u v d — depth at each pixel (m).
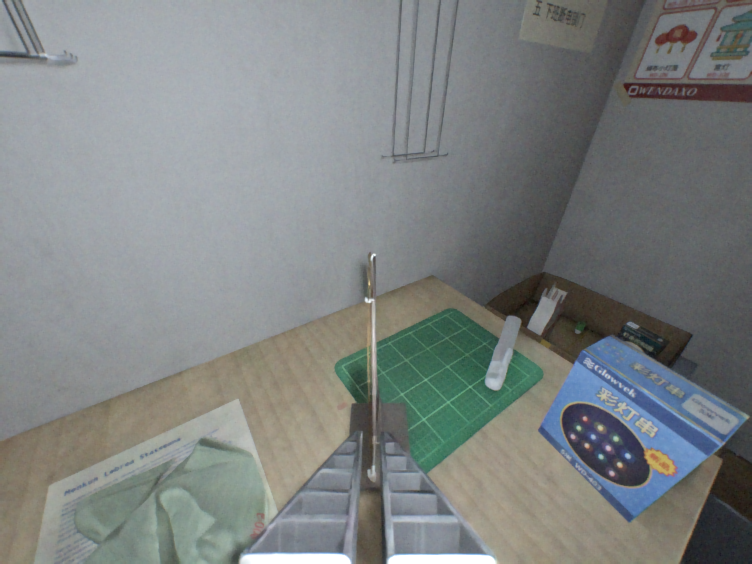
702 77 0.727
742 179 0.723
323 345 0.549
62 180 0.318
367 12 0.411
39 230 0.325
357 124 0.477
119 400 0.443
